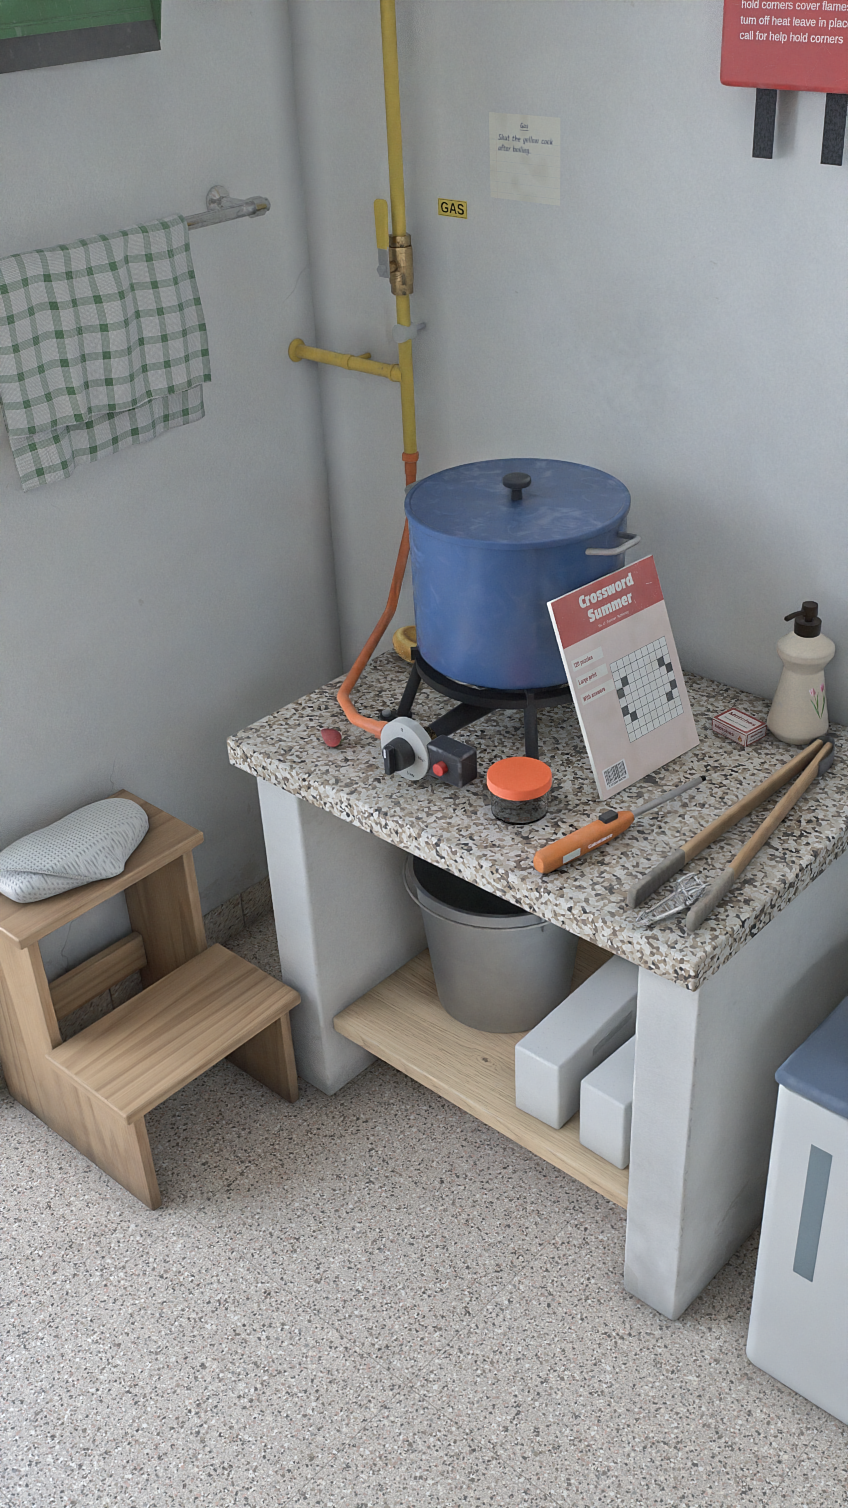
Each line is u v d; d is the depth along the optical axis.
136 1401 1.701
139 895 2.151
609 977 1.923
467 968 1.935
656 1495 1.572
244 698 2.276
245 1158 2.019
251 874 2.430
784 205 1.549
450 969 1.961
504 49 1.703
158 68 1.785
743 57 1.467
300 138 1.985
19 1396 1.713
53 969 2.162
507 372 1.913
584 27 1.619
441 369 1.990
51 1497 1.602
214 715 2.239
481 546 1.596
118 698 2.082
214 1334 1.776
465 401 1.986
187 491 2.049
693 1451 1.614
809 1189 1.502
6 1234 1.923
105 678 2.051
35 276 1.660
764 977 1.591
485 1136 2.033
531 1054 1.809
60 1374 1.737
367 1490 1.594
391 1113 2.079
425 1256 1.862
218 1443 1.650
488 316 1.894
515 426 1.943
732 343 1.665
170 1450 1.645
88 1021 2.249
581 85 1.654
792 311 1.596
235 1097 2.121
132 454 1.955
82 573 1.959
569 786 1.693
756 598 1.795
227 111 1.883
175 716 2.178
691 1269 1.734
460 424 2.010
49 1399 1.708
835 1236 1.506
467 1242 1.878
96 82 1.728
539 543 1.586
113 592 2.010
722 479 1.754
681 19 1.537
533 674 1.679
